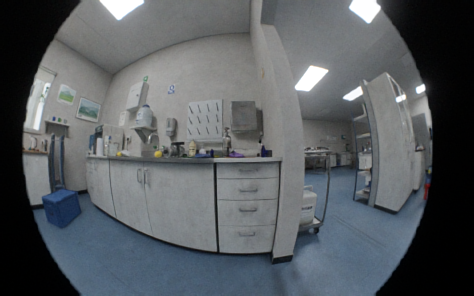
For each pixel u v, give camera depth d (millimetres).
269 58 771
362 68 1271
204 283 460
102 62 1257
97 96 1533
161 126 1494
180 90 1505
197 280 480
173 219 789
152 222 808
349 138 5659
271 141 978
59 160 538
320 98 3496
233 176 768
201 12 1032
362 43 671
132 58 1617
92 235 459
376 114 764
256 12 769
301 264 526
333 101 3464
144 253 616
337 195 1641
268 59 803
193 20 1167
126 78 1714
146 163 846
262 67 1044
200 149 1409
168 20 1051
